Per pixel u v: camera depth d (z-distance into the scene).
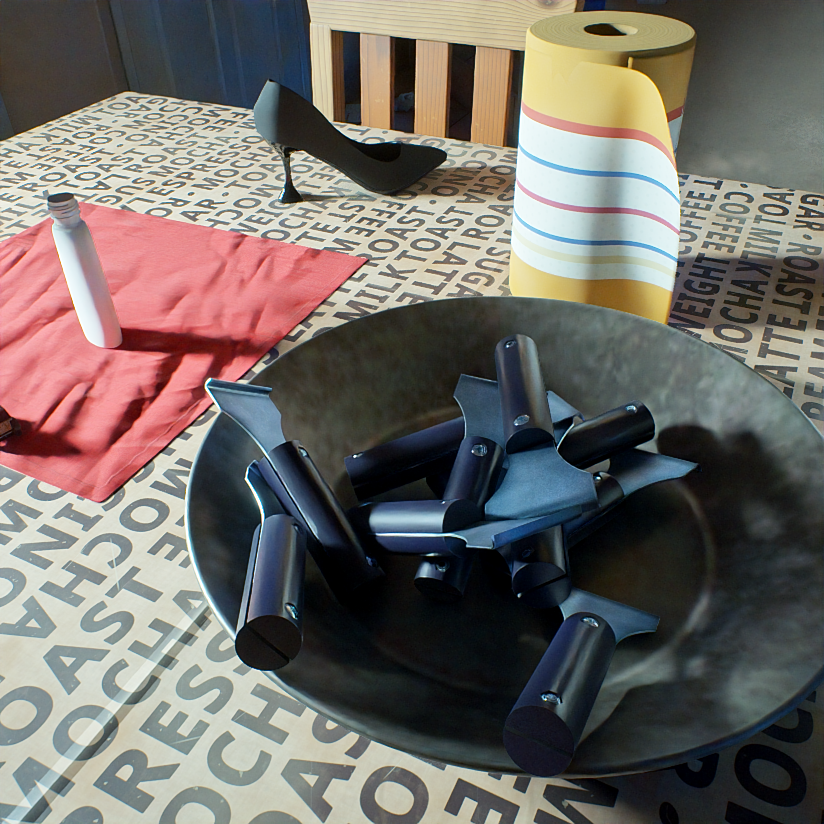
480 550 0.490
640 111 0.600
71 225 0.653
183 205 0.963
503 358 0.534
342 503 0.555
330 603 0.482
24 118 2.107
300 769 0.405
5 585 0.505
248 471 0.507
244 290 0.794
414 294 0.782
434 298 0.775
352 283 0.802
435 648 0.460
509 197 0.959
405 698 0.404
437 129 1.200
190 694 0.441
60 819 0.387
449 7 1.093
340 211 0.939
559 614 0.477
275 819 0.386
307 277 0.812
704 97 2.443
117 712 0.433
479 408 0.545
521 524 0.413
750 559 0.486
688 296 0.766
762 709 0.370
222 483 0.506
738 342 0.702
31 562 0.519
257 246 0.870
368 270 0.823
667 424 0.590
